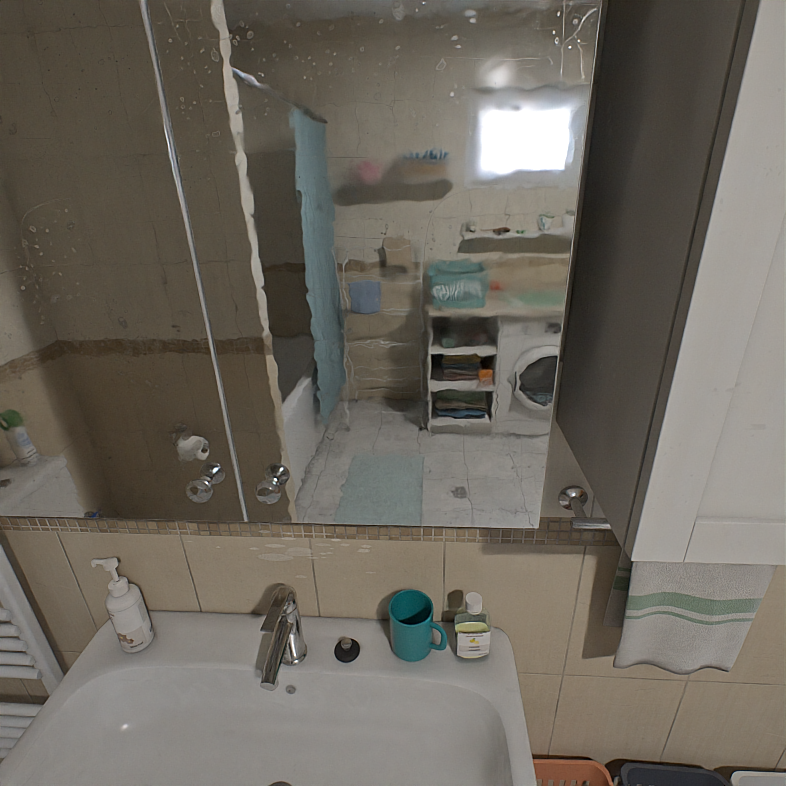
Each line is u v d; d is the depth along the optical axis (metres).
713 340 0.367
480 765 0.790
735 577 0.728
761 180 0.320
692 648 0.791
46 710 0.795
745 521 0.438
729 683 0.953
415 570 0.887
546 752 1.091
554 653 0.953
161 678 0.873
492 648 0.875
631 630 0.785
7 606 0.879
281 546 0.886
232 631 0.925
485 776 0.769
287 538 0.875
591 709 1.017
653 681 0.967
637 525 0.447
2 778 0.705
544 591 0.886
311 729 0.874
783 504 0.433
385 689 0.845
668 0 0.387
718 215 0.331
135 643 0.878
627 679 0.970
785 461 0.415
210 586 0.944
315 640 0.901
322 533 0.866
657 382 0.406
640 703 0.997
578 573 0.862
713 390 0.384
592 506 0.799
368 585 0.912
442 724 0.846
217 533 0.884
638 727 1.030
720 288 0.351
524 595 0.894
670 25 0.384
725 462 0.419
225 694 0.880
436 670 0.839
